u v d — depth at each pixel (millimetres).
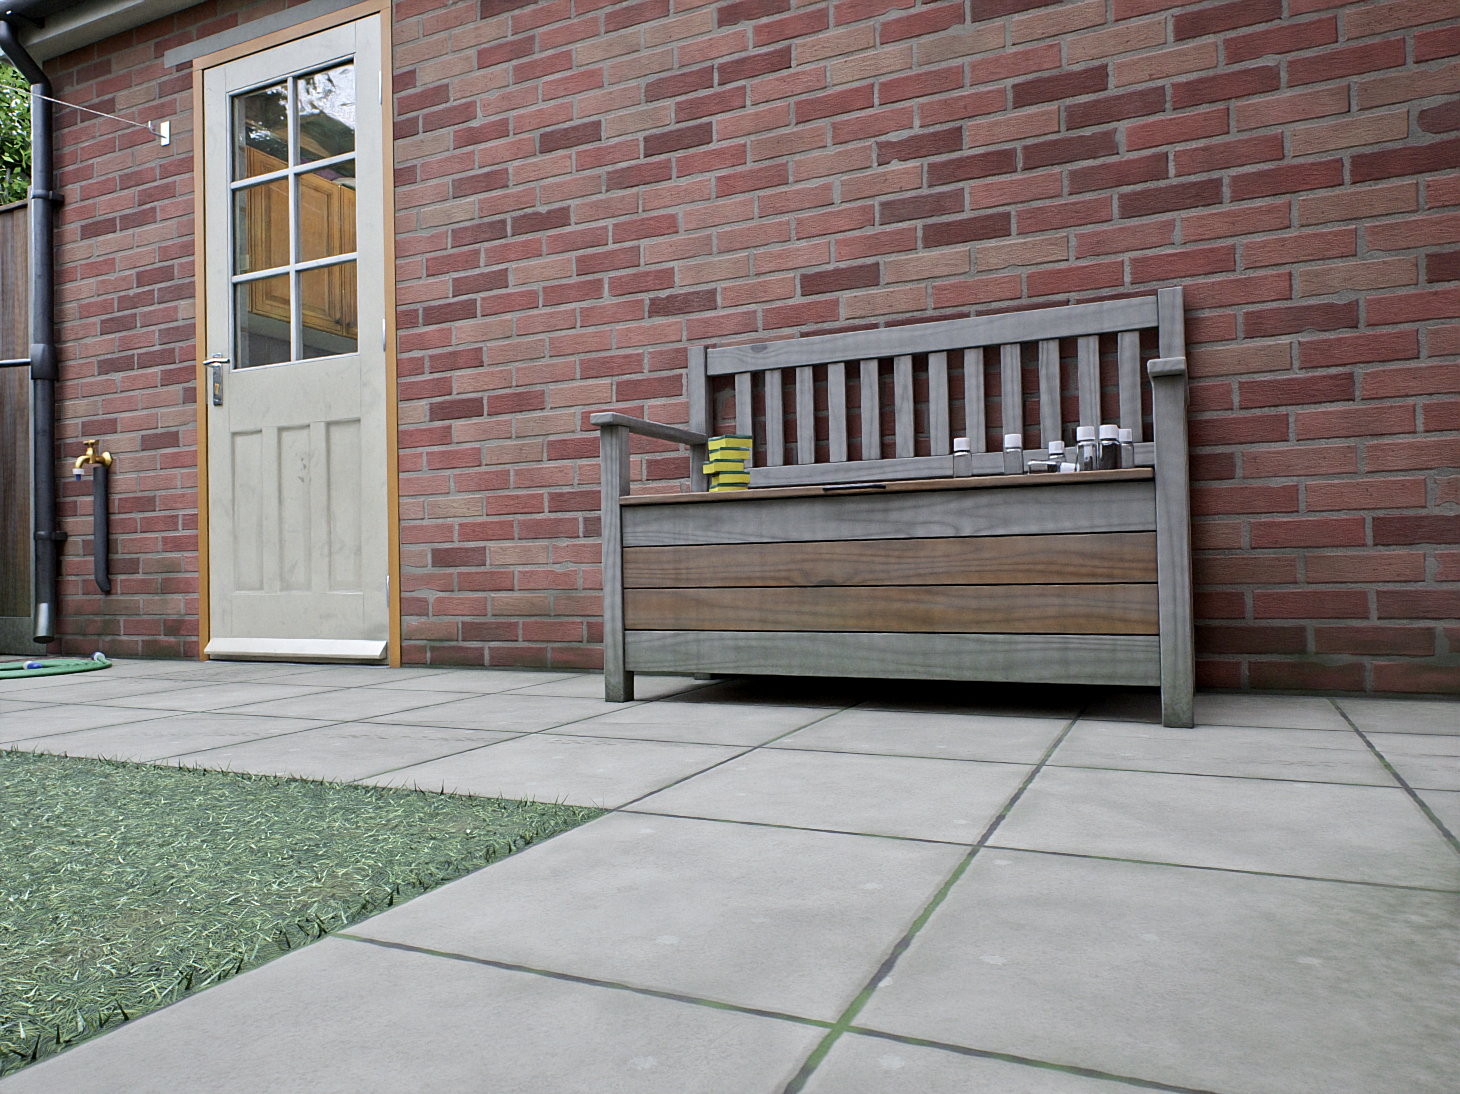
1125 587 1807
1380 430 2064
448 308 3091
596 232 2868
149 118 3686
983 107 2410
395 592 3165
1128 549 1806
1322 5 2114
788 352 2560
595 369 2865
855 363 2539
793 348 2554
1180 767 1436
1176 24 2233
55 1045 656
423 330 3132
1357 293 2083
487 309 3028
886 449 2503
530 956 788
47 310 3841
